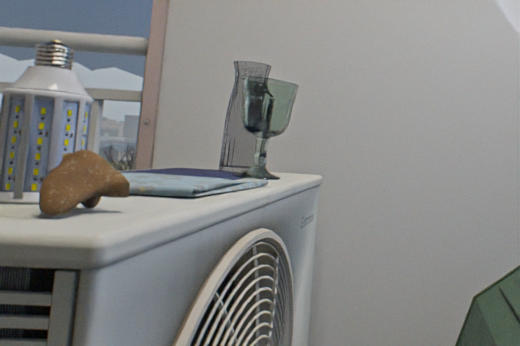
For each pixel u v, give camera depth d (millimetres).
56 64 381
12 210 327
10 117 359
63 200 309
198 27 986
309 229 844
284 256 651
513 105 1019
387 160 994
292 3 1002
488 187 1004
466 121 1010
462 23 1024
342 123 993
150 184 510
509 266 996
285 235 679
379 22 1012
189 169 811
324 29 1003
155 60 966
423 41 1015
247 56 989
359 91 999
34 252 261
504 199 1004
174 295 359
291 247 719
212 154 971
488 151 1009
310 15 1003
